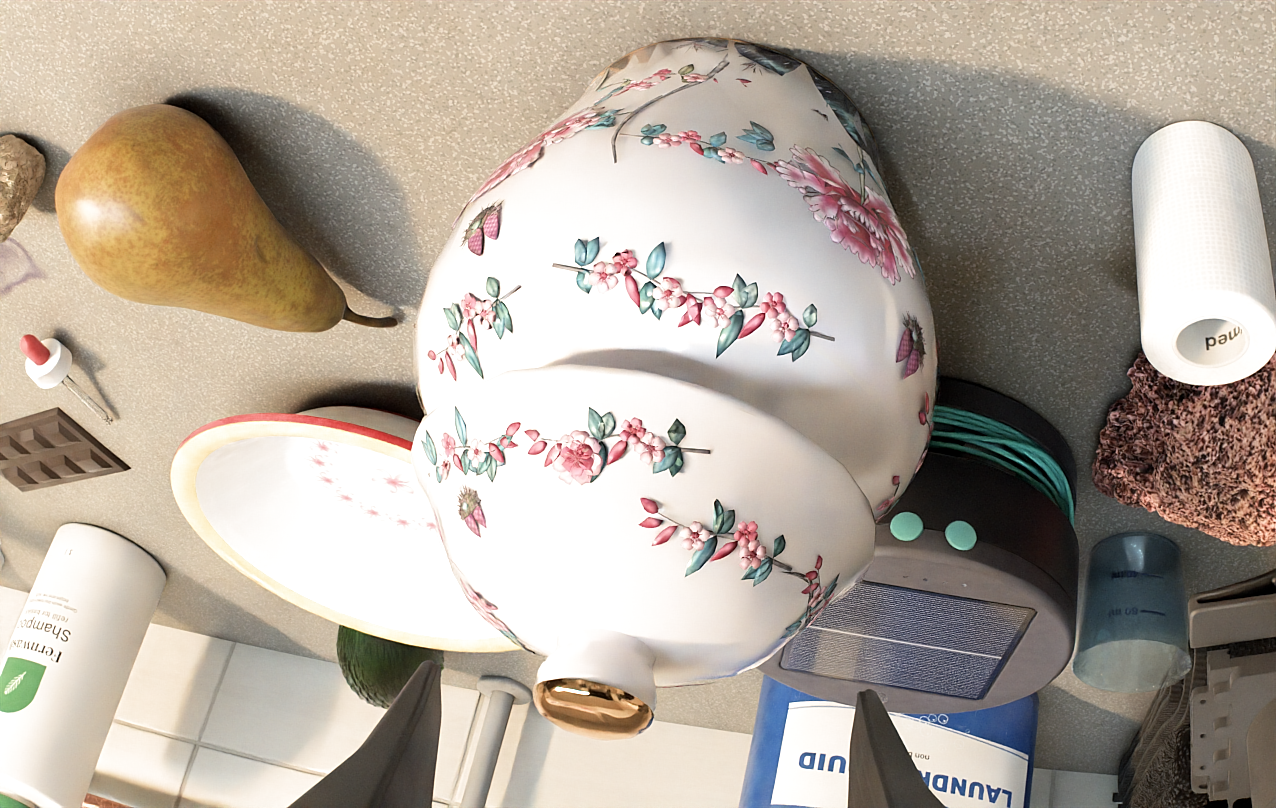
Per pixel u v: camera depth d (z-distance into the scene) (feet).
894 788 0.599
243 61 1.483
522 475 1.046
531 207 1.109
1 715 2.446
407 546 2.362
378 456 2.139
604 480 1.020
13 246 1.904
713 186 1.076
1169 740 2.054
